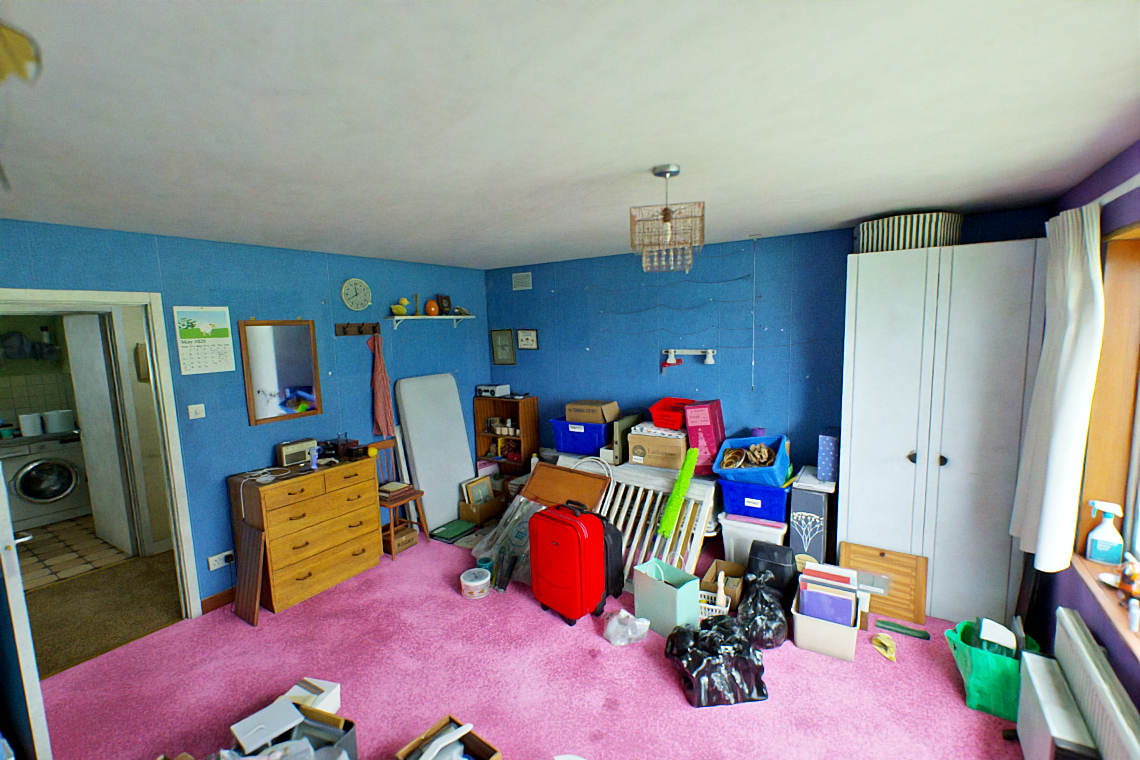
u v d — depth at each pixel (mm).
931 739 2114
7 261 2462
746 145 1735
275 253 3512
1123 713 1511
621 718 2278
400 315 4297
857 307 2953
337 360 3934
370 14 953
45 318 5157
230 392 3312
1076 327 2001
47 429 4840
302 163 1782
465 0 920
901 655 2640
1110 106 1494
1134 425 2045
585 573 2909
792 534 3233
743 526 3345
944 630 2840
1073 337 2008
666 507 3442
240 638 2964
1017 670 2187
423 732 2025
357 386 4090
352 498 3591
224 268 3252
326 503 3427
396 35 1023
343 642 2895
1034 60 1205
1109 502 2115
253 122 1424
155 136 1502
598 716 2294
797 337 3683
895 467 2942
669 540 3319
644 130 1571
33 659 2007
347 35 1018
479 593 3310
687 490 3406
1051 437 2069
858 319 2957
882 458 2974
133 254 2864
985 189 2463
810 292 3600
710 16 991
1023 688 2028
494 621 3058
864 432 3009
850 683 2451
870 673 2515
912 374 2843
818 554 3160
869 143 1753
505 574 3468
